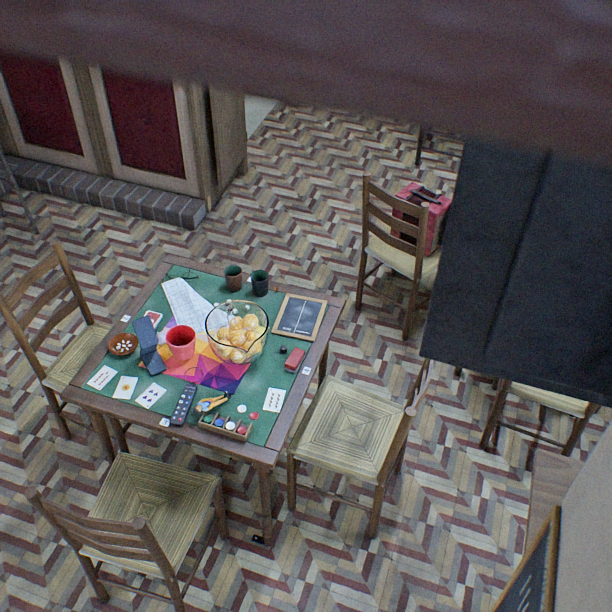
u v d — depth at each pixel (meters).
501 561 2.581
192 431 2.119
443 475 2.849
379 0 0.174
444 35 0.177
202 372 2.291
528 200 0.862
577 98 0.180
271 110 5.108
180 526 2.187
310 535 2.644
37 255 3.839
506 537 2.653
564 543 0.879
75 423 2.779
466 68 0.184
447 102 0.196
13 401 3.091
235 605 2.445
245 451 2.069
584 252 0.845
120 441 2.657
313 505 2.738
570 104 0.183
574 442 2.668
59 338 3.379
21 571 2.522
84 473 2.827
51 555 2.569
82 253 3.858
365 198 3.002
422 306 3.590
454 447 2.952
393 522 2.690
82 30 0.218
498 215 0.893
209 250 3.898
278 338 2.415
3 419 3.018
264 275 2.560
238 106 4.034
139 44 0.215
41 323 3.452
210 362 2.324
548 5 0.160
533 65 0.176
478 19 0.169
